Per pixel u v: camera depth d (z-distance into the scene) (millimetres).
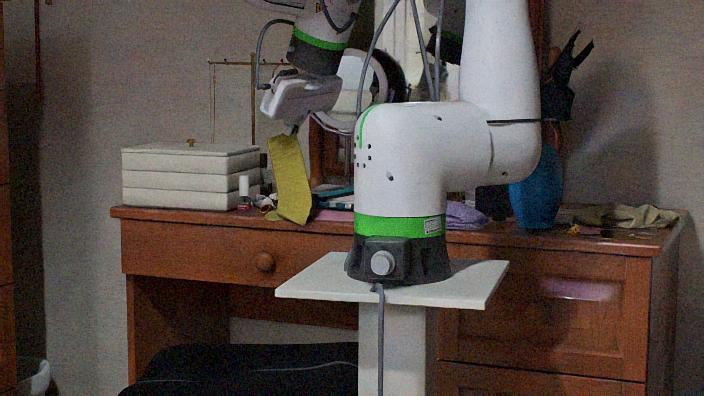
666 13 2330
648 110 2368
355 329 2636
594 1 2381
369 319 1666
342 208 2261
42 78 2920
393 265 1579
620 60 2376
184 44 2754
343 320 2644
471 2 1726
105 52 2840
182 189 2293
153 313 2450
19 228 3007
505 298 2055
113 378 2955
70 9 2862
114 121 2856
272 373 2065
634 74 2369
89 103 2876
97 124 2875
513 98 1699
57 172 2939
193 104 2766
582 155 2431
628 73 2374
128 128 2843
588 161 2427
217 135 2752
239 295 2739
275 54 2668
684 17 2318
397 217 1622
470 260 1803
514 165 1712
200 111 2761
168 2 2756
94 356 2968
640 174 2390
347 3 2034
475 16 1719
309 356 2158
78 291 2961
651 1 2338
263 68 2684
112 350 2945
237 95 2718
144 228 2320
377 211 1626
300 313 2684
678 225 2157
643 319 1966
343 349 2150
